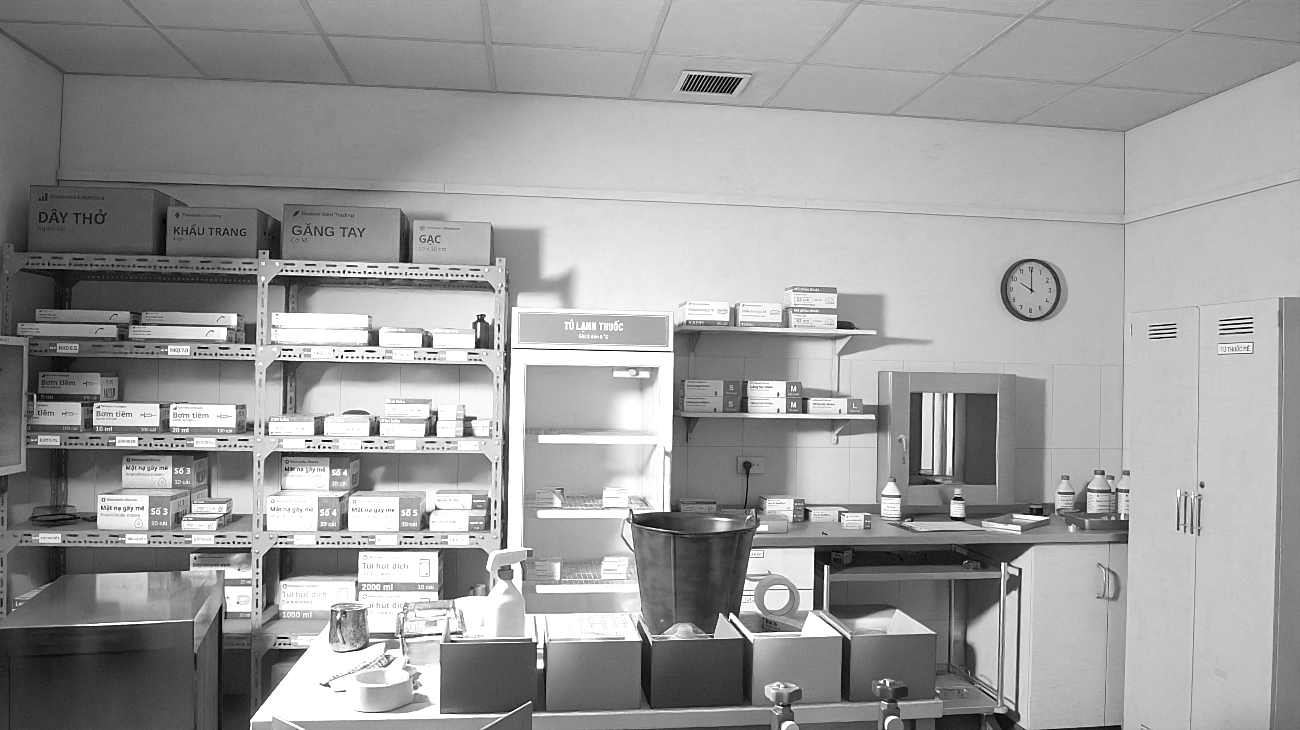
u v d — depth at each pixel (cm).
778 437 414.1
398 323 393.3
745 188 413.6
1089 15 300.9
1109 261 436.4
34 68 353.5
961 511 398.1
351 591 362.9
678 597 202.0
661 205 408.5
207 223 345.8
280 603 359.9
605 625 220.0
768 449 413.5
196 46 345.1
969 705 370.0
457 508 368.2
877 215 421.5
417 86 392.8
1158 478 348.5
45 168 364.8
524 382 336.8
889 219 422.2
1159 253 412.2
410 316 393.9
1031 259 427.1
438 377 395.1
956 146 426.9
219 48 347.2
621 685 165.1
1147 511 354.3
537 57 354.7
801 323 389.5
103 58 358.2
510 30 327.1
